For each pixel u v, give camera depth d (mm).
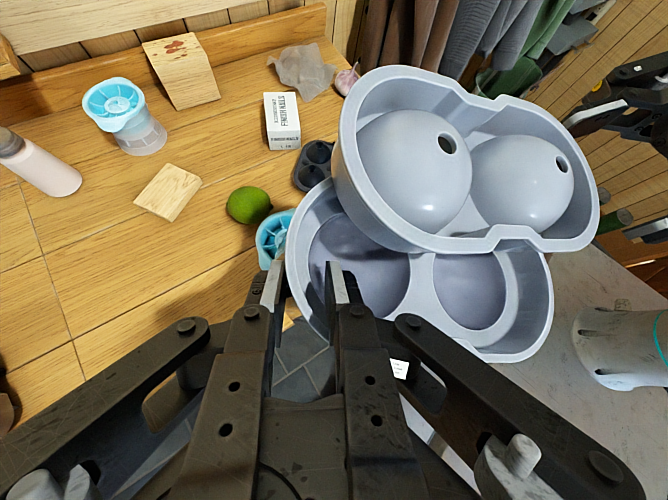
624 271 588
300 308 106
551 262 573
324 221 141
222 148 491
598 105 170
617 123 183
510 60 765
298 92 563
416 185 108
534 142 141
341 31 686
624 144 1331
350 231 168
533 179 135
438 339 80
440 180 108
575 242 138
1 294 365
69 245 399
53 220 409
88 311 371
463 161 112
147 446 67
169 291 393
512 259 183
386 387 58
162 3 425
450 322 155
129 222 422
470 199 152
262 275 117
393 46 590
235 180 471
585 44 1278
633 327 440
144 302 386
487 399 62
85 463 59
